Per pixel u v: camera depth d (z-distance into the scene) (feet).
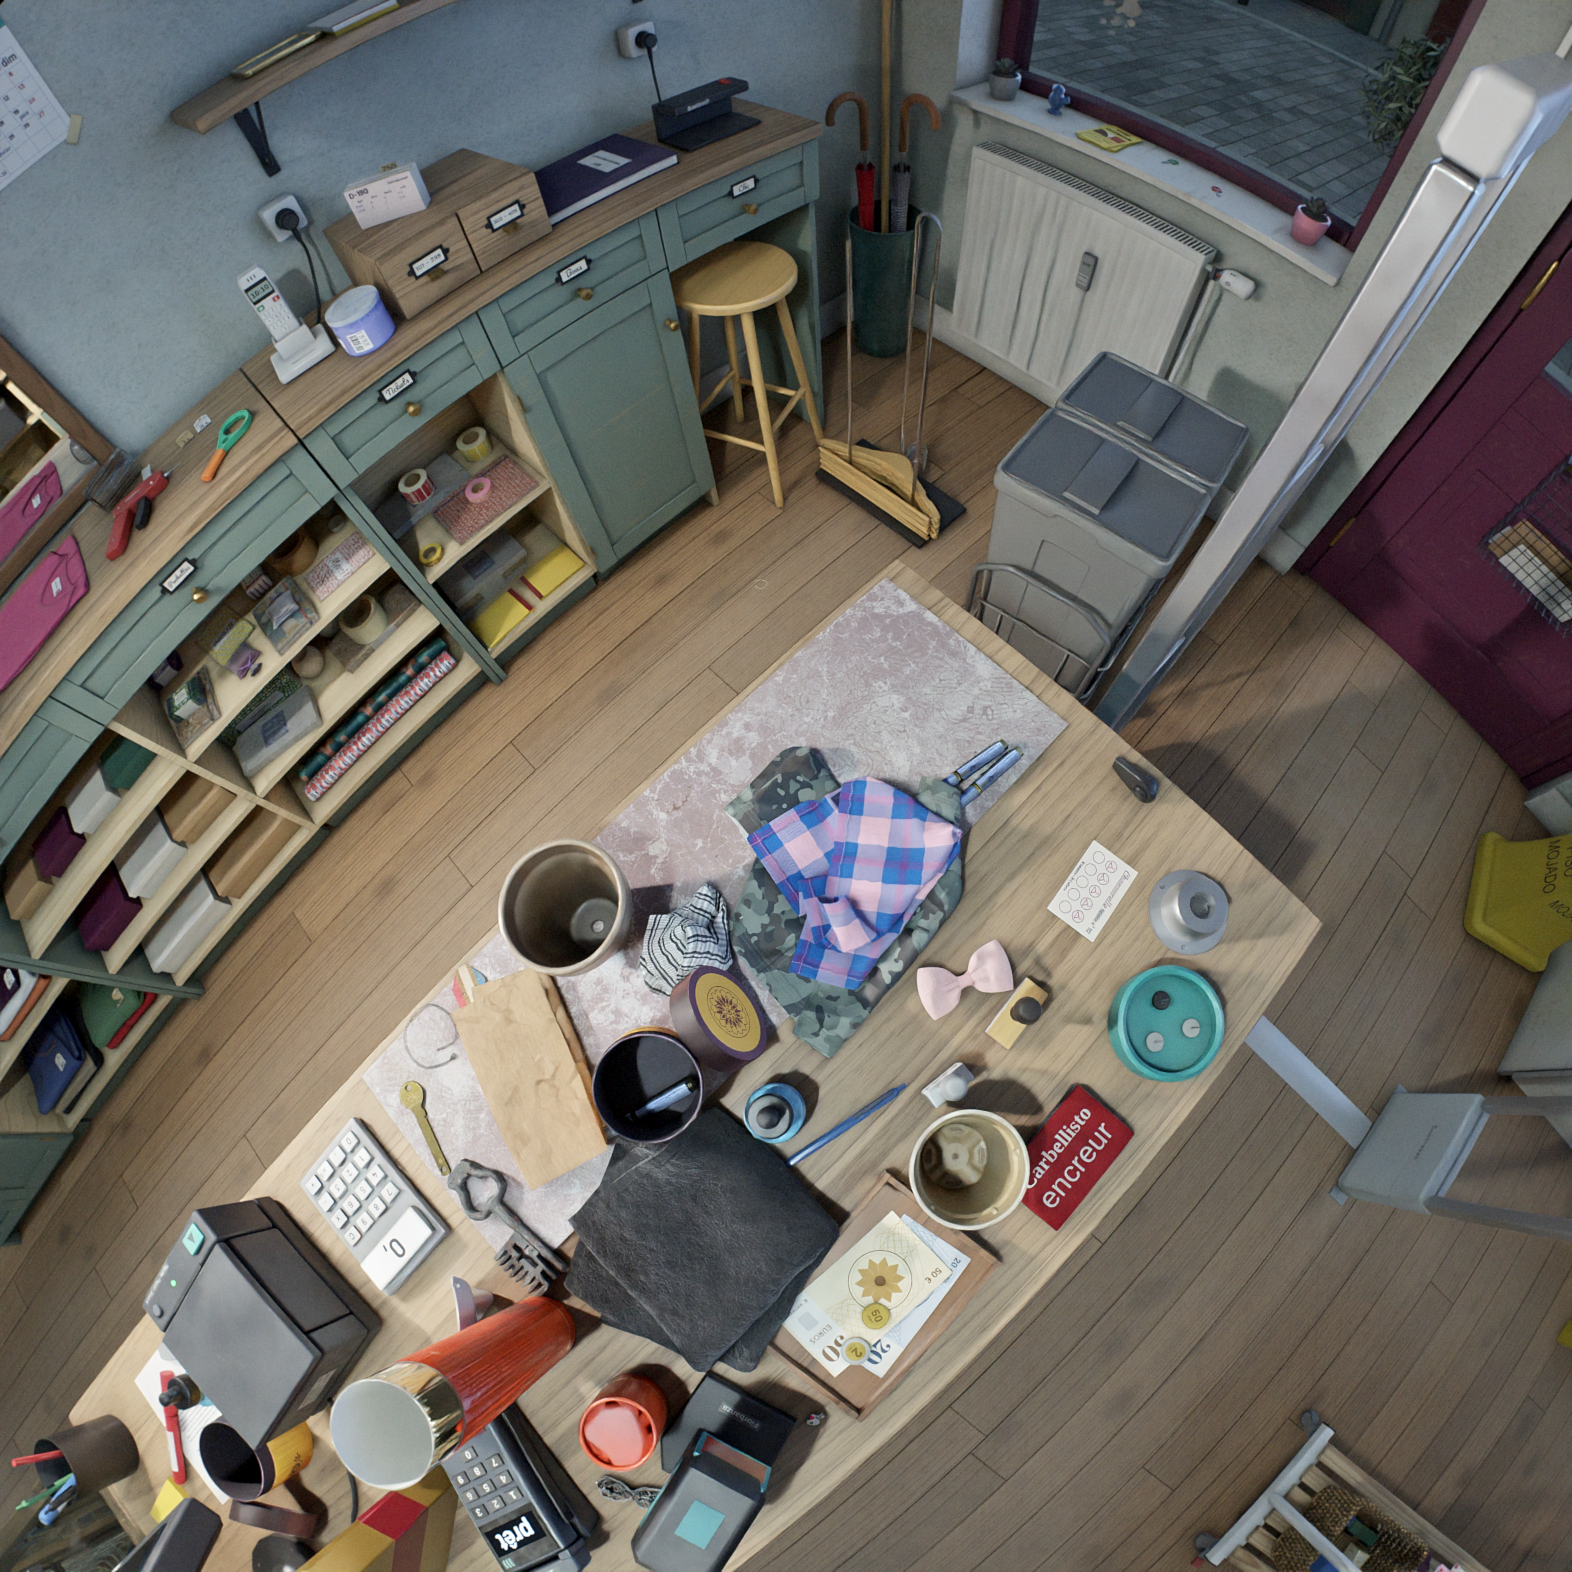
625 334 4.140
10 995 3.364
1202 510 3.709
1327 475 5.059
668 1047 2.044
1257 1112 4.836
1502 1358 4.153
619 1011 2.110
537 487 4.652
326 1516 1.609
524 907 1.955
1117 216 4.306
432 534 4.561
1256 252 4.042
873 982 2.109
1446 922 5.212
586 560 5.645
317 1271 1.785
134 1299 4.247
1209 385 5.260
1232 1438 4.146
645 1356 1.834
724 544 6.167
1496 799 5.524
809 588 6.027
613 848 2.250
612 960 2.153
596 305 3.785
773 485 6.053
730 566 6.101
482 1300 1.792
